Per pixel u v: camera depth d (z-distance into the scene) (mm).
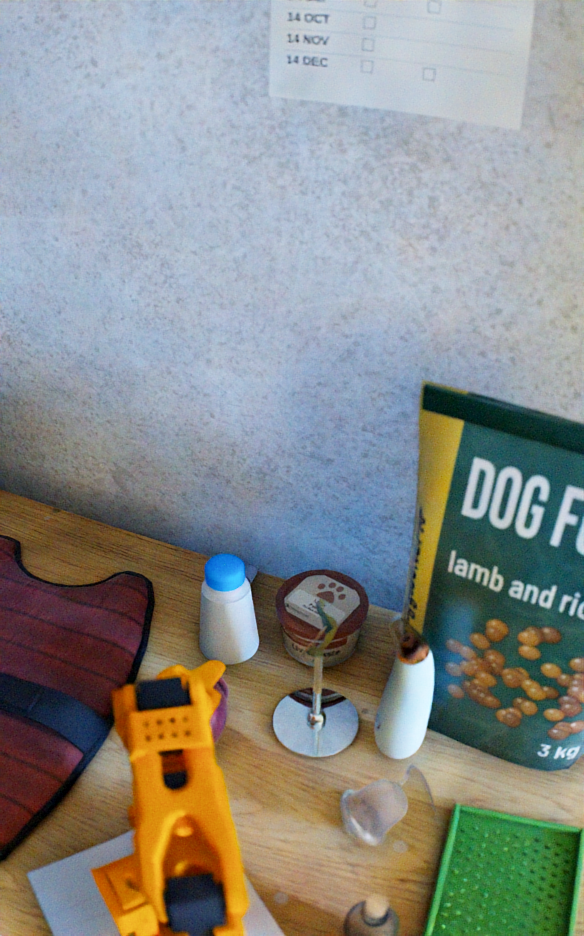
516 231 616
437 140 602
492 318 665
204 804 447
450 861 604
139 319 814
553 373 669
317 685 692
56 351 885
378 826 603
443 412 601
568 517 565
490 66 550
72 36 667
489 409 578
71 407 924
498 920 556
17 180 779
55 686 732
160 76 659
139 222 751
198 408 847
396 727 655
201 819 440
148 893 404
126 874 512
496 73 552
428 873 600
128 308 812
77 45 670
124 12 636
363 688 766
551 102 550
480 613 618
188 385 836
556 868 592
